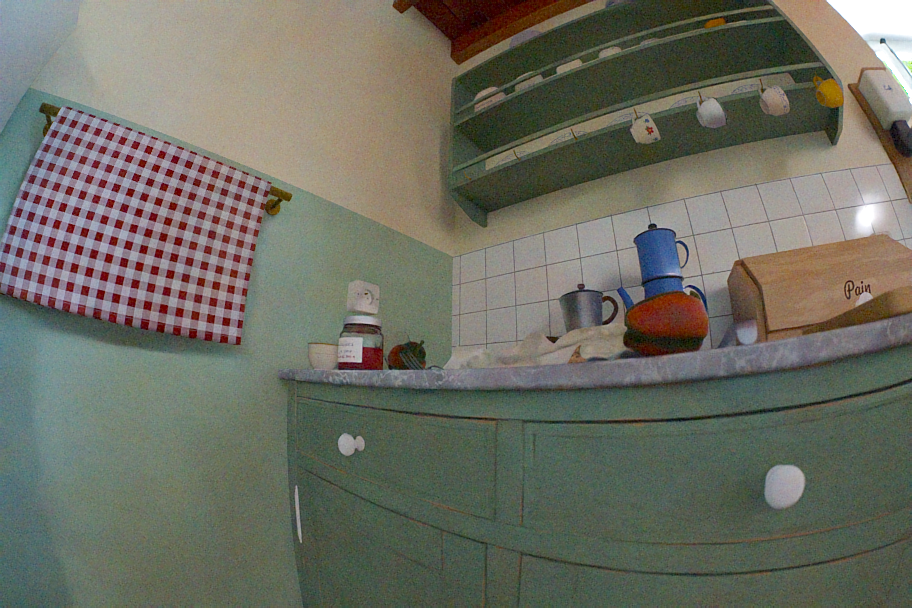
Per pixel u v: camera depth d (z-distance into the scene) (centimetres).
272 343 64.1
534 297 97.5
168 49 41.5
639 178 83.8
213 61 52.1
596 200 91.3
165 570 31.9
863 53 30.9
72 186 25.5
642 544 20.7
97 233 30.4
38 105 17.6
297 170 73.2
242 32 57.3
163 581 30.4
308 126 76.2
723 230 66.8
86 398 30.2
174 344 46.7
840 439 12.8
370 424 43.4
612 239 85.7
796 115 47.7
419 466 36.7
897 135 27.1
